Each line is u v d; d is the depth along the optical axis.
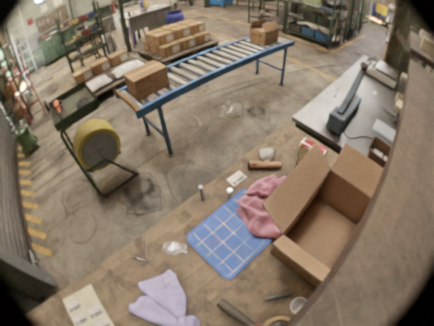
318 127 1.080
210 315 0.549
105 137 1.615
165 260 0.679
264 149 0.911
